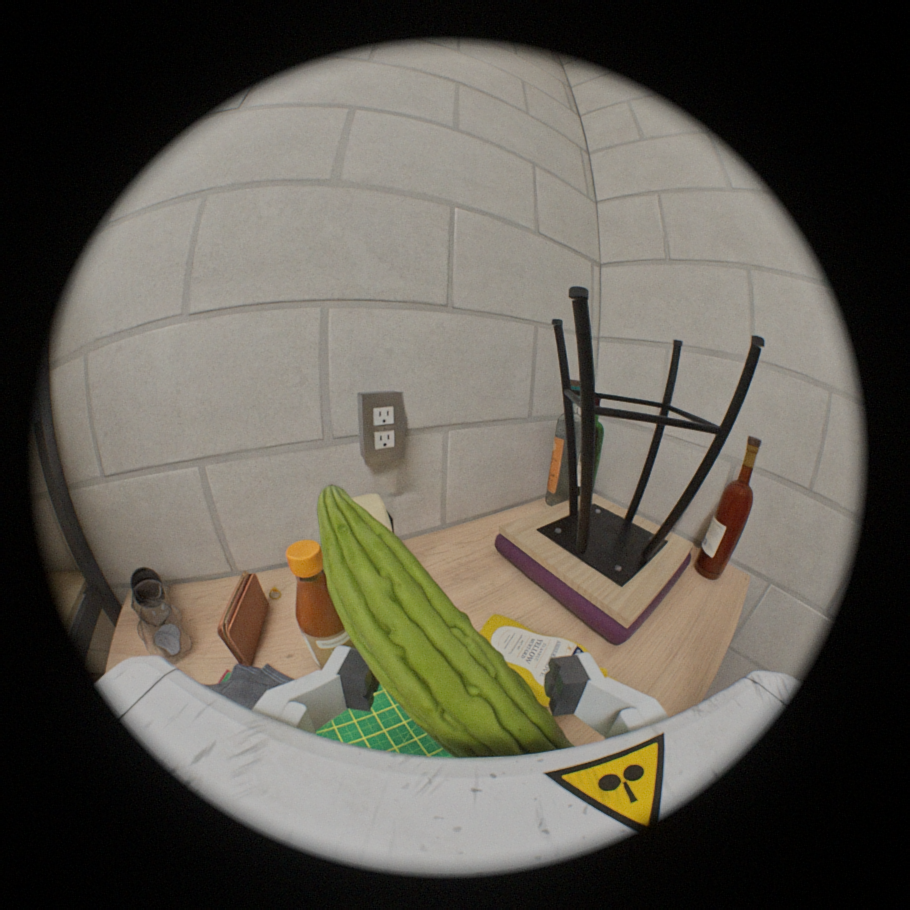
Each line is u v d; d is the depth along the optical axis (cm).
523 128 39.5
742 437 42.2
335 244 36.1
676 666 26.1
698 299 44.4
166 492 33.3
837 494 18.5
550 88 34.0
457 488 63.1
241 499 41.1
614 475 76.0
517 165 43.9
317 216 32.7
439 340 50.6
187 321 28.6
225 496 39.4
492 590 46.1
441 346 51.1
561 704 6.9
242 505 41.4
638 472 68.9
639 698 5.3
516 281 54.2
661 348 57.1
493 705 6.3
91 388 20.4
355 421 47.7
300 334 38.8
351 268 38.8
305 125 22.5
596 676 6.9
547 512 59.6
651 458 50.2
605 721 5.7
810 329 20.1
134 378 25.7
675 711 19.3
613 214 54.9
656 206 42.9
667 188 37.2
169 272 23.7
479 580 48.5
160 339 26.8
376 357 46.0
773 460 35.3
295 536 47.9
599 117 37.7
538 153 44.3
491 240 48.3
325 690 6.5
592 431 34.4
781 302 25.1
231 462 38.8
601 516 56.8
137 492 29.9
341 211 34.1
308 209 31.5
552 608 41.6
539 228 52.4
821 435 22.7
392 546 8.7
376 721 23.5
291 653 30.8
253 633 30.3
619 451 73.6
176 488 34.2
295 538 48.0
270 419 40.4
